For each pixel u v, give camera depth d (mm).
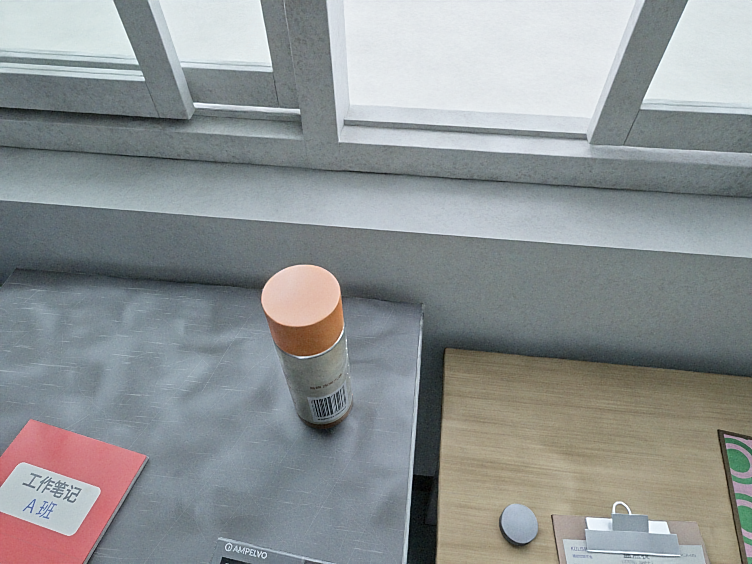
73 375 581
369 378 575
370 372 580
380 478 504
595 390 673
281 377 577
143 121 648
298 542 468
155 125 642
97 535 468
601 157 594
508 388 675
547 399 665
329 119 593
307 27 511
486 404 661
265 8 550
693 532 560
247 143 636
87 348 604
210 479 505
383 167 641
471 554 550
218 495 495
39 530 471
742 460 610
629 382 680
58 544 463
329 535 472
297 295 399
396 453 520
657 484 596
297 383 457
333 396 484
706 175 596
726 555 549
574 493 590
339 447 525
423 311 640
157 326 623
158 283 667
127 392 567
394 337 610
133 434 536
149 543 469
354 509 486
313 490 498
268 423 542
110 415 549
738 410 654
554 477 601
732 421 645
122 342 609
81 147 674
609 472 605
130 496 496
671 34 489
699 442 627
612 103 550
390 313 633
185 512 486
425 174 642
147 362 591
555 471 606
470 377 686
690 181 605
